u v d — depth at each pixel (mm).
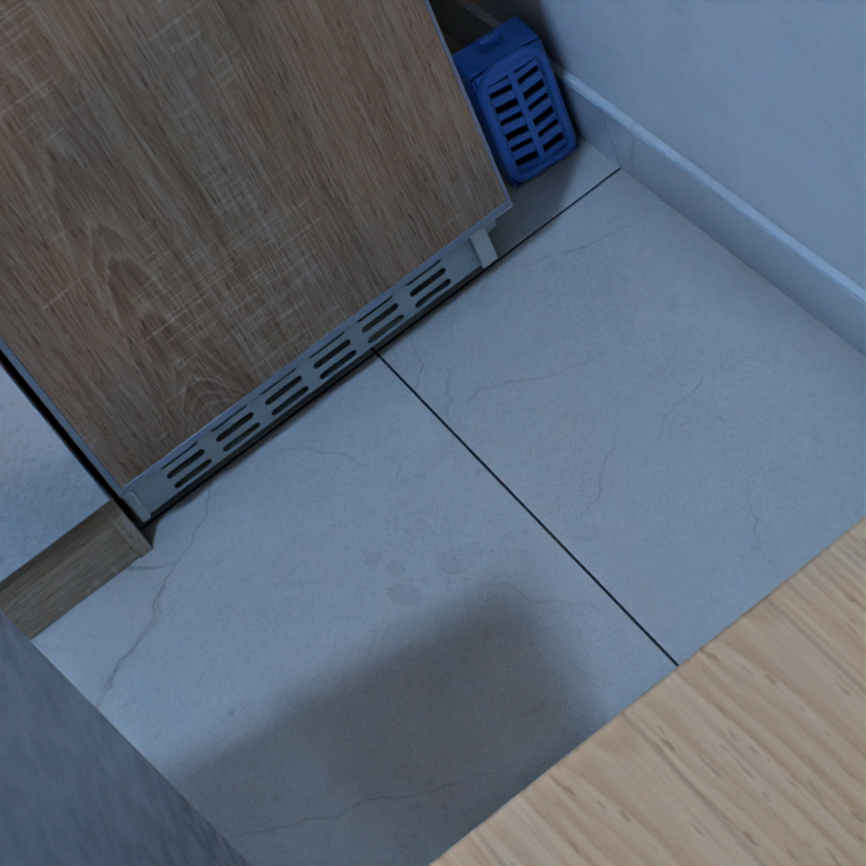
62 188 1507
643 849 559
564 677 1590
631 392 1752
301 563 1763
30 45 1414
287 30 1539
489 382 1820
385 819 1565
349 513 1780
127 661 1762
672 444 1700
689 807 562
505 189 1788
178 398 1714
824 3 1330
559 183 1953
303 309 1735
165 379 1691
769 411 1685
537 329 1840
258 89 1558
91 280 1578
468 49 1875
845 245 1584
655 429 1717
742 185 1700
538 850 571
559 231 1911
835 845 539
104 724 1115
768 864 543
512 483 1735
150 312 1635
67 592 1808
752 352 1732
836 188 1523
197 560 1809
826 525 1593
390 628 1682
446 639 1655
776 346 1727
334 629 1703
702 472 1670
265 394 1823
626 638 1593
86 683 1763
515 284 1887
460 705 1608
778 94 1501
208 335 1689
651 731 582
